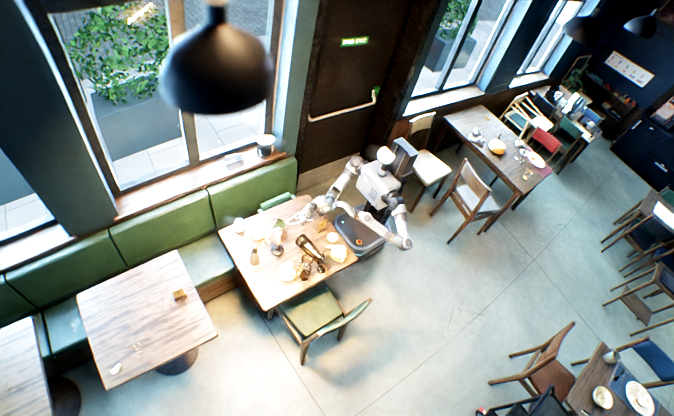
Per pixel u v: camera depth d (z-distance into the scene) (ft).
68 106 4.157
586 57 16.678
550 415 5.521
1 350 4.794
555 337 7.100
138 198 6.711
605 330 10.239
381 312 9.370
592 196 14.733
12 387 4.536
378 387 8.138
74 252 5.879
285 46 6.099
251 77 2.723
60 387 6.495
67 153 4.673
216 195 7.414
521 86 13.968
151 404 6.867
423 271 10.390
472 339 9.315
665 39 15.211
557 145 11.560
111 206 6.103
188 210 7.175
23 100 3.692
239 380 7.656
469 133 10.941
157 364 5.337
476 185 9.280
